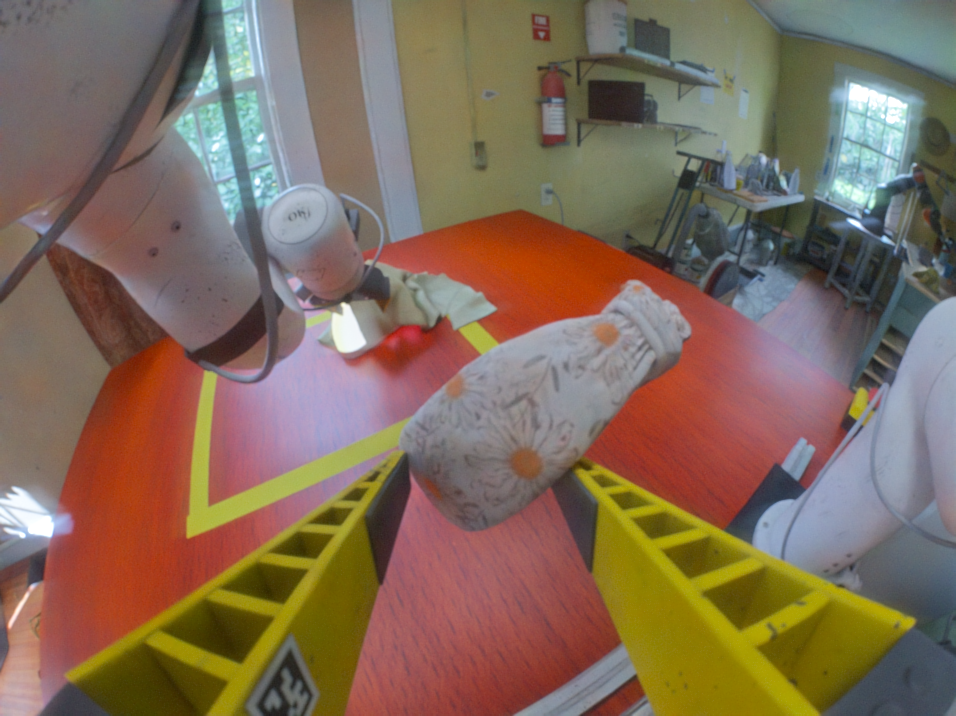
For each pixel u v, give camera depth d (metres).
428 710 0.216
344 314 0.576
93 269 0.605
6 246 0.326
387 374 0.582
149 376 0.638
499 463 0.093
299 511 0.387
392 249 1.024
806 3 0.926
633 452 0.430
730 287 1.835
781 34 1.683
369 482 0.090
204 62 0.053
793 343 1.729
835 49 1.294
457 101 1.127
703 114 1.819
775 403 0.458
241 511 0.380
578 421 0.089
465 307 0.704
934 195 1.126
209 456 0.452
